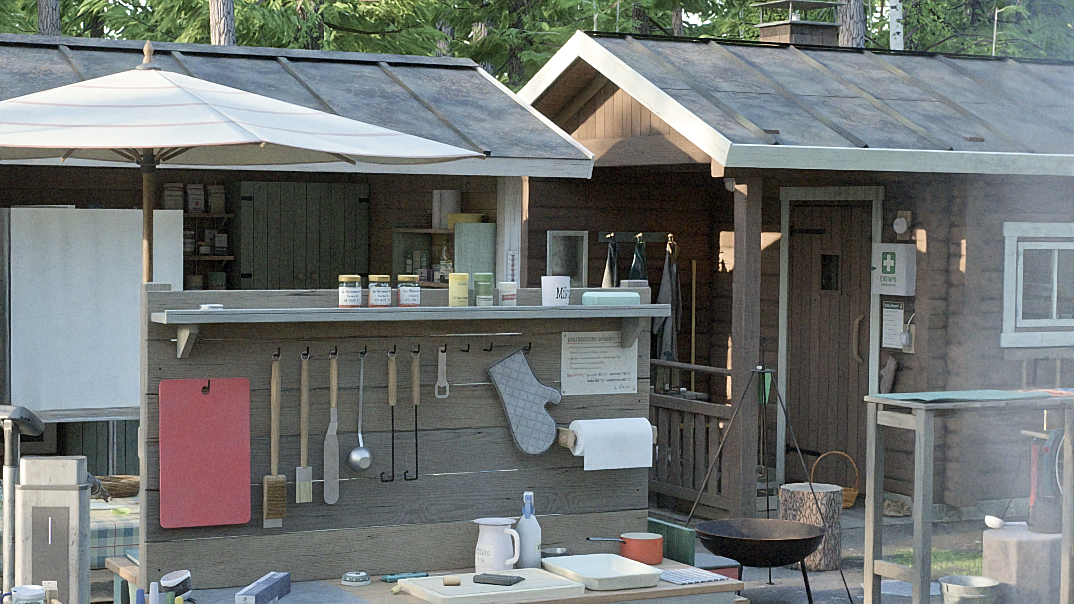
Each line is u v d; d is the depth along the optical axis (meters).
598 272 14.029
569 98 13.276
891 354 12.570
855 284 12.937
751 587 9.899
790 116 11.673
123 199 12.033
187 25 17.870
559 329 5.610
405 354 5.391
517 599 5.070
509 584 5.133
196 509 5.106
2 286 9.887
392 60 11.550
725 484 11.707
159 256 10.087
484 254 10.850
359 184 12.403
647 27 28.804
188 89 7.057
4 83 9.927
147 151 7.400
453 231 10.782
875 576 7.252
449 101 11.090
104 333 9.972
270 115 7.037
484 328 5.499
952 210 12.072
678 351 14.372
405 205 11.961
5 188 11.703
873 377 12.753
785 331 13.618
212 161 8.452
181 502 5.087
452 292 5.367
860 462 12.911
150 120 6.638
